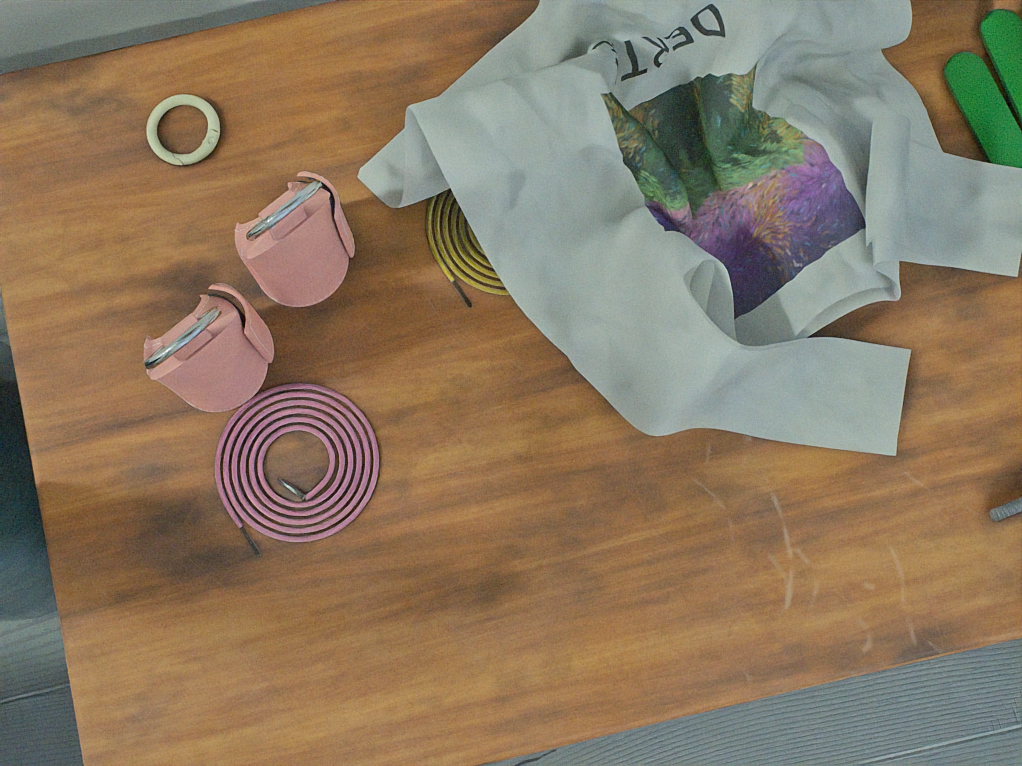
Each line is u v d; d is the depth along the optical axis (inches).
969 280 26.66
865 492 25.98
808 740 42.77
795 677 25.40
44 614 43.23
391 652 25.61
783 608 25.62
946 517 25.87
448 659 25.57
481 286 26.73
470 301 26.77
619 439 26.24
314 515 26.09
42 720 43.30
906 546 25.78
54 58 29.78
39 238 27.15
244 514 26.03
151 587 25.90
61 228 27.18
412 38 27.76
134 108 27.60
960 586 25.64
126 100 27.63
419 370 26.55
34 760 43.09
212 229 27.12
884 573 25.70
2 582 37.02
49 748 43.15
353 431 26.28
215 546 26.02
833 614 25.59
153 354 21.84
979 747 42.65
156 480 26.26
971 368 26.36
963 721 42.79
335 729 25.38
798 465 26.09
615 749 42.82
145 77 27.71
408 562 25.90
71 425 26.48
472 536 25.96
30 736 43.22
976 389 26.28
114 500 26.21
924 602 25.60
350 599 25.79
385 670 25.55
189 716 25.47
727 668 25.45
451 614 25.71
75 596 25.90
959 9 27.64
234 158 27.38
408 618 25.71
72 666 25.68
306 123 27.48
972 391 26.28
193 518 26.12
